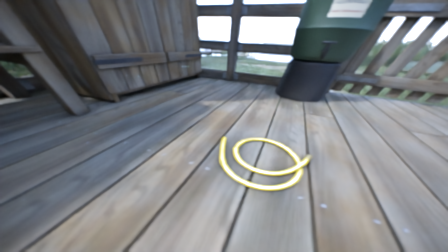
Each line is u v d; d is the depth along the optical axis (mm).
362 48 920
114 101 763
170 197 326
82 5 517
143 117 641
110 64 652
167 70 987
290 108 828
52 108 673
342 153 493
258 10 968
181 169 394
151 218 283
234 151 457
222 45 1194
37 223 265
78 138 488
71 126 550
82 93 792
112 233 258
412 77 933
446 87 896
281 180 380
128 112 678
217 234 265
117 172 374
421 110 917
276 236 267
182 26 969
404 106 969
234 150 462
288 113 765
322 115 766
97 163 397
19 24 417
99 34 590
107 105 735
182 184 362
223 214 297
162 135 529
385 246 263
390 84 979
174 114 684
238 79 1349
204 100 868
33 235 249
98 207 295
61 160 399
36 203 296
